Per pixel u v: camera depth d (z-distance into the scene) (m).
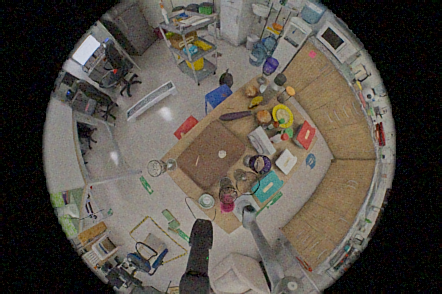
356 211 0.397
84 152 1.300
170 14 0.999
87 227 0.562
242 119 0.557
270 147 0.417
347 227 0.386
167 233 1.202
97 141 1.312
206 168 0.536
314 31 0.462
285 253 0.929
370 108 0.342
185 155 0.541
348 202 0.561
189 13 0.548
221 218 0.519
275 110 0.543
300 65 0.816
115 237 1.162
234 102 0.565
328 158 1.264
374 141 0.383
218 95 0.870
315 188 1.233
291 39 0.749
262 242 0.237
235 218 0.518
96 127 1.335
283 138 0.390
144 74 1.390
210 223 0.318
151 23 1.077
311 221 0.852
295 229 0.952
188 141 0.550
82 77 0.524
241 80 1.355
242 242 1.188
